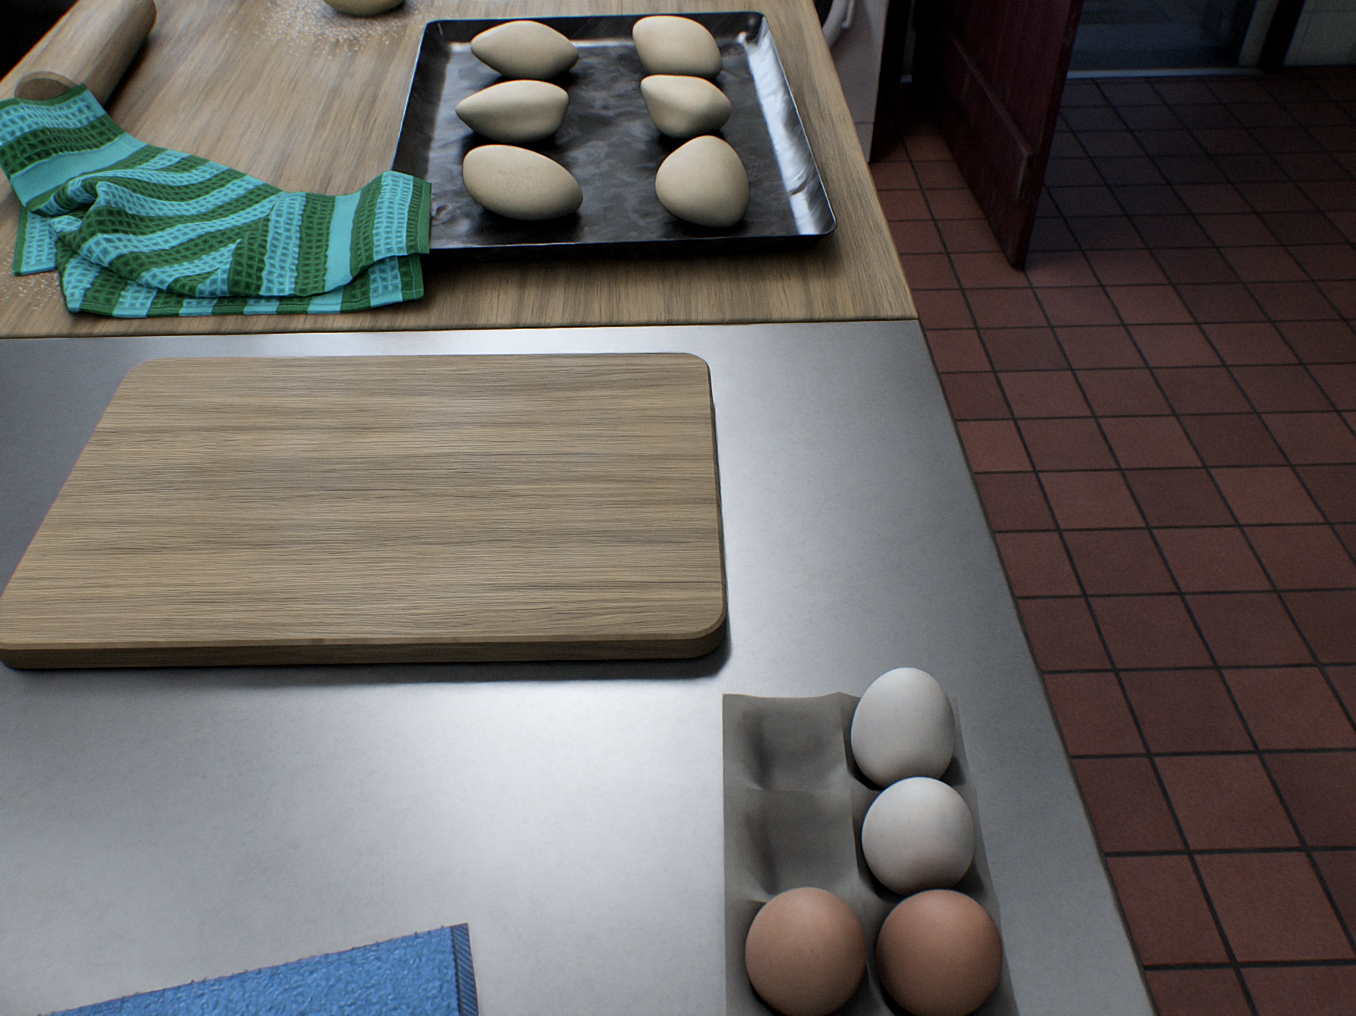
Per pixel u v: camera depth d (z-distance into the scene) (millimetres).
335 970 457
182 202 912
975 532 644
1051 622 1805
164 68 1123
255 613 577
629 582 592
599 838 504
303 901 483
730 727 517
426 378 721
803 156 943
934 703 479
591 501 637
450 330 793
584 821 510
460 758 535
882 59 3339
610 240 873
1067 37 2229
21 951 468
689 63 1056
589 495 641
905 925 414
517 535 617
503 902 482
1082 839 503
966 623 595
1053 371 2291
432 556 606
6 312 810
